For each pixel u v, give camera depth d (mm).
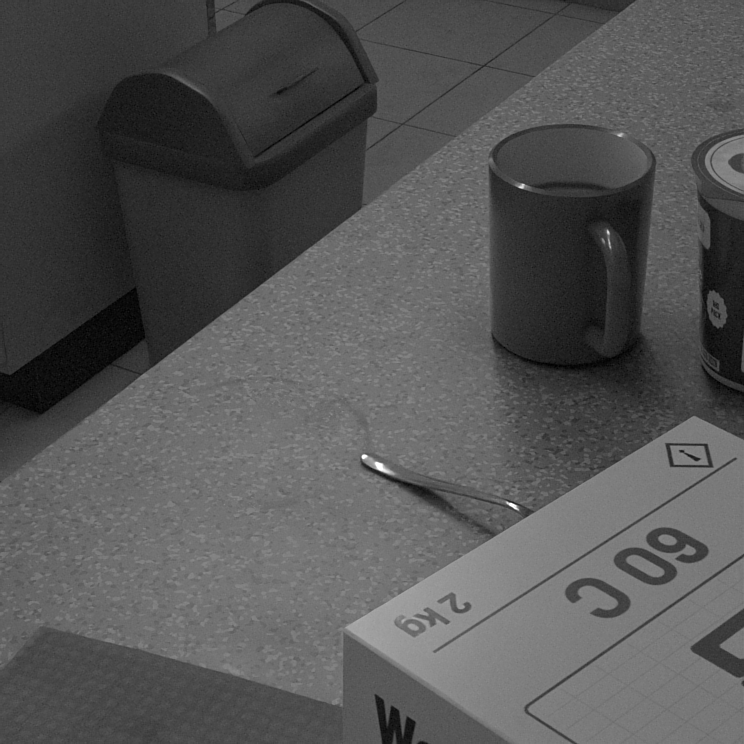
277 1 2533
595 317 917
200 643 761
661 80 1230
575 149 950
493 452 872
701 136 1157
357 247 1043
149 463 870
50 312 2537
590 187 958
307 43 2456
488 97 3453
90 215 2556
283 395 917
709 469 713
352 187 2551
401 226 1063
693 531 679
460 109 3411
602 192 882
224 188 2335
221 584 793
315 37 2471
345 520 830
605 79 1233
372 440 882
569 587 651
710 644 626
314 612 777
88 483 857
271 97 2373
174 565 805
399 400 911
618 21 1318
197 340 962
